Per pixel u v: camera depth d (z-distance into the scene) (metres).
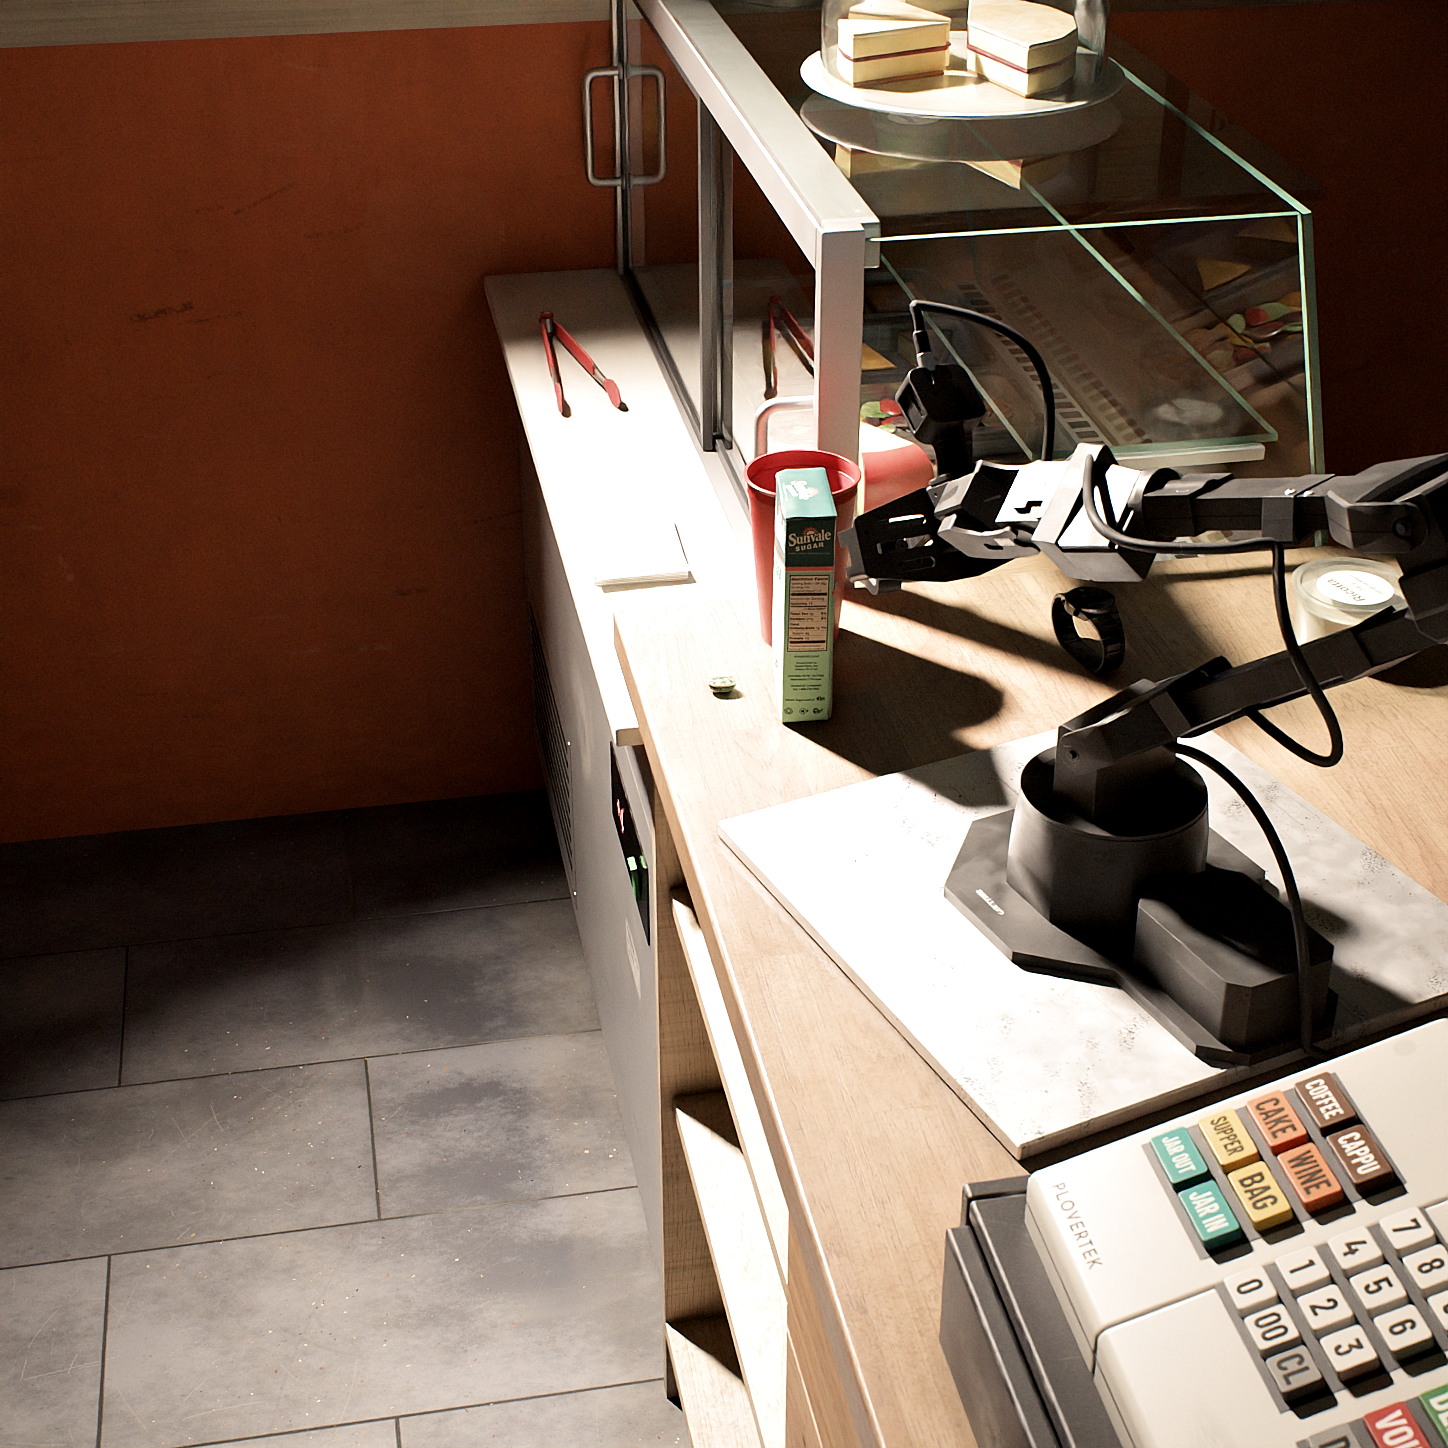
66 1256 2.591
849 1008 1.478
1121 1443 1.031
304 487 3.139
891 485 2.440
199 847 3.310
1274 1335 1.012
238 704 3.282
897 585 1.608
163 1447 2.353
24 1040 2.927
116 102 2.843
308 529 3.170
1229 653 1.889
